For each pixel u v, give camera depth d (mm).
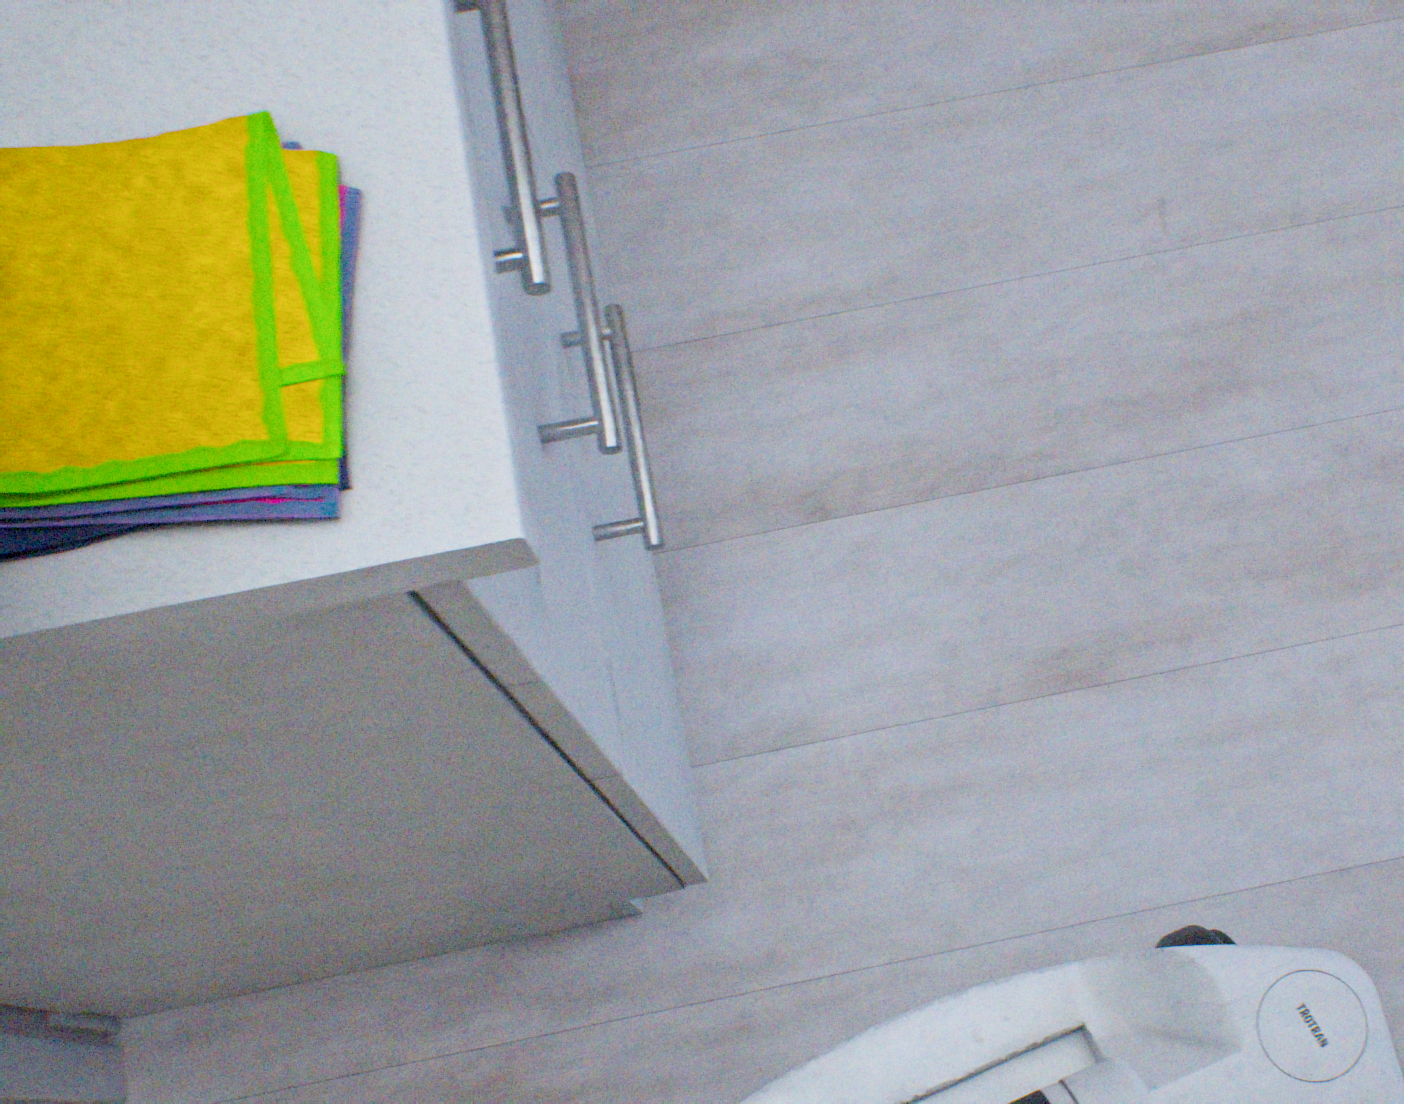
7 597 575
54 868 883
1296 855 1431
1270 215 1590
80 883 924
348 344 598
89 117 623
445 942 1361
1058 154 1609
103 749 713
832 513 1515
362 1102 1384
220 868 957
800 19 1650
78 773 737
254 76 627
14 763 706
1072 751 1456
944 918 1420
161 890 979
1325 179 1599
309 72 627
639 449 1045
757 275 1578
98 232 585
